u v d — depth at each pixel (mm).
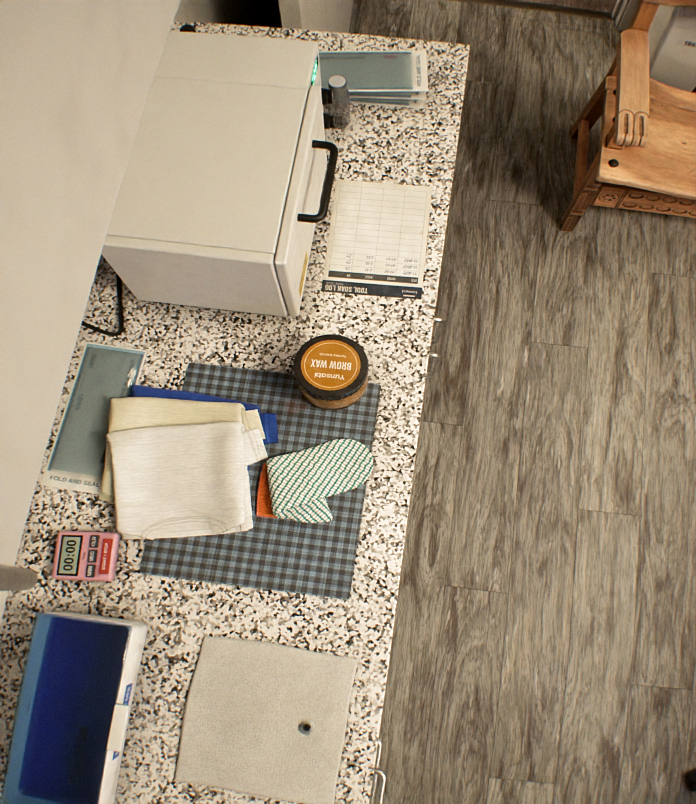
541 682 1758
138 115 438
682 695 1743
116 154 416
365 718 914
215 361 1054
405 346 1059
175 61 969
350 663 931
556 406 1960
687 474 1904
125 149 427
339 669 929
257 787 888
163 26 451
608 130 1719
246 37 979
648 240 2104
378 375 1047
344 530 980
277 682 925
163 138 932
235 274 927
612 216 2127
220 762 897
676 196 1708
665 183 1691
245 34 1227
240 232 892
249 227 894
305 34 1225
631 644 1781
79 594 960
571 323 2030
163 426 995
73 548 959
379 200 1129
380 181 1140
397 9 2359
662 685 1752
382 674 929
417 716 1738
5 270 318
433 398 1969
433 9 2358
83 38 349
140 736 908
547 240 2106
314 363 962
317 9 1576
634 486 1896
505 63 2290
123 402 1005
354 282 1089
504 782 1691
